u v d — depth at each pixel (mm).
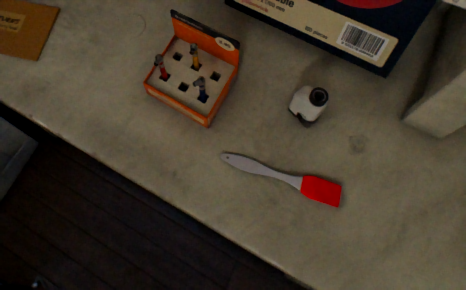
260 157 758
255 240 693
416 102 713
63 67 894
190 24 759
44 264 1438
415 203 694
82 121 829
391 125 760
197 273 1374
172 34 905
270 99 809
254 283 1343
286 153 756
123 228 1466
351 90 800
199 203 731
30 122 1701
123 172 772
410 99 779
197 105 768
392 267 654
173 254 1409
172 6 940
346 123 771
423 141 740
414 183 709
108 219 1486
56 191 1554
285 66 839
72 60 900
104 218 1489
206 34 754
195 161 767
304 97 709
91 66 888
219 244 1409
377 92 793
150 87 788
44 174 1590
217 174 751
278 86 820
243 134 781
